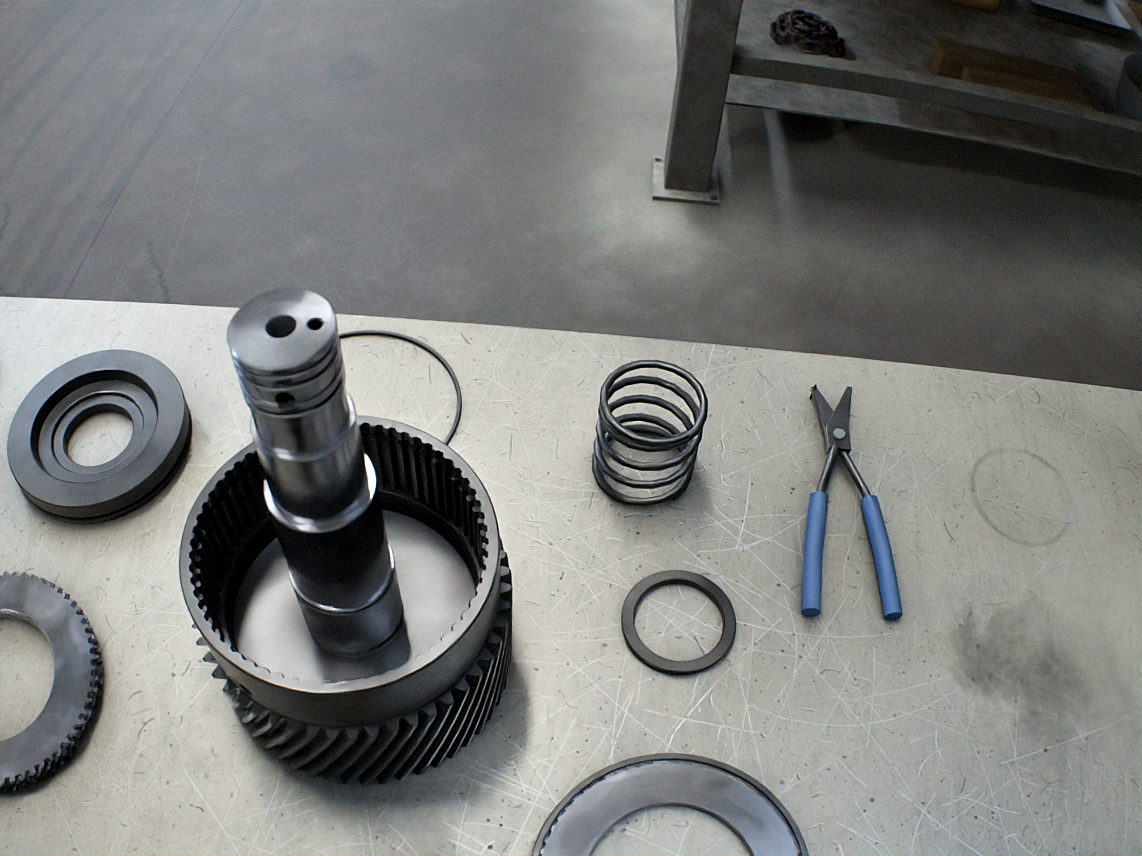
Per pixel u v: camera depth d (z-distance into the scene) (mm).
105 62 2508
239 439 666
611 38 2609
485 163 2227
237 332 356
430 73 2459
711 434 688
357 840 505
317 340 355
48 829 486
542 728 553
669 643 590
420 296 1956
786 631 597
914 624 602
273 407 364
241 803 511
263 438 388
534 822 518
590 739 550
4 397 677
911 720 561
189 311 738
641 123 2356
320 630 505
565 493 653
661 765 535
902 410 711
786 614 605
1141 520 658
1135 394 736
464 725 522
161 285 1952
